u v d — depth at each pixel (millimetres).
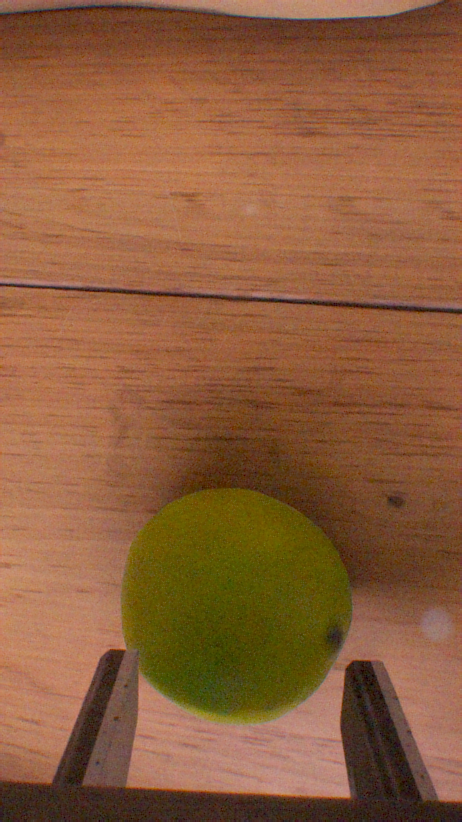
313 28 286
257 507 200
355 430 251
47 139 295
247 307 267
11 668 254
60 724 247
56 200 289
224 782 235
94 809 101
